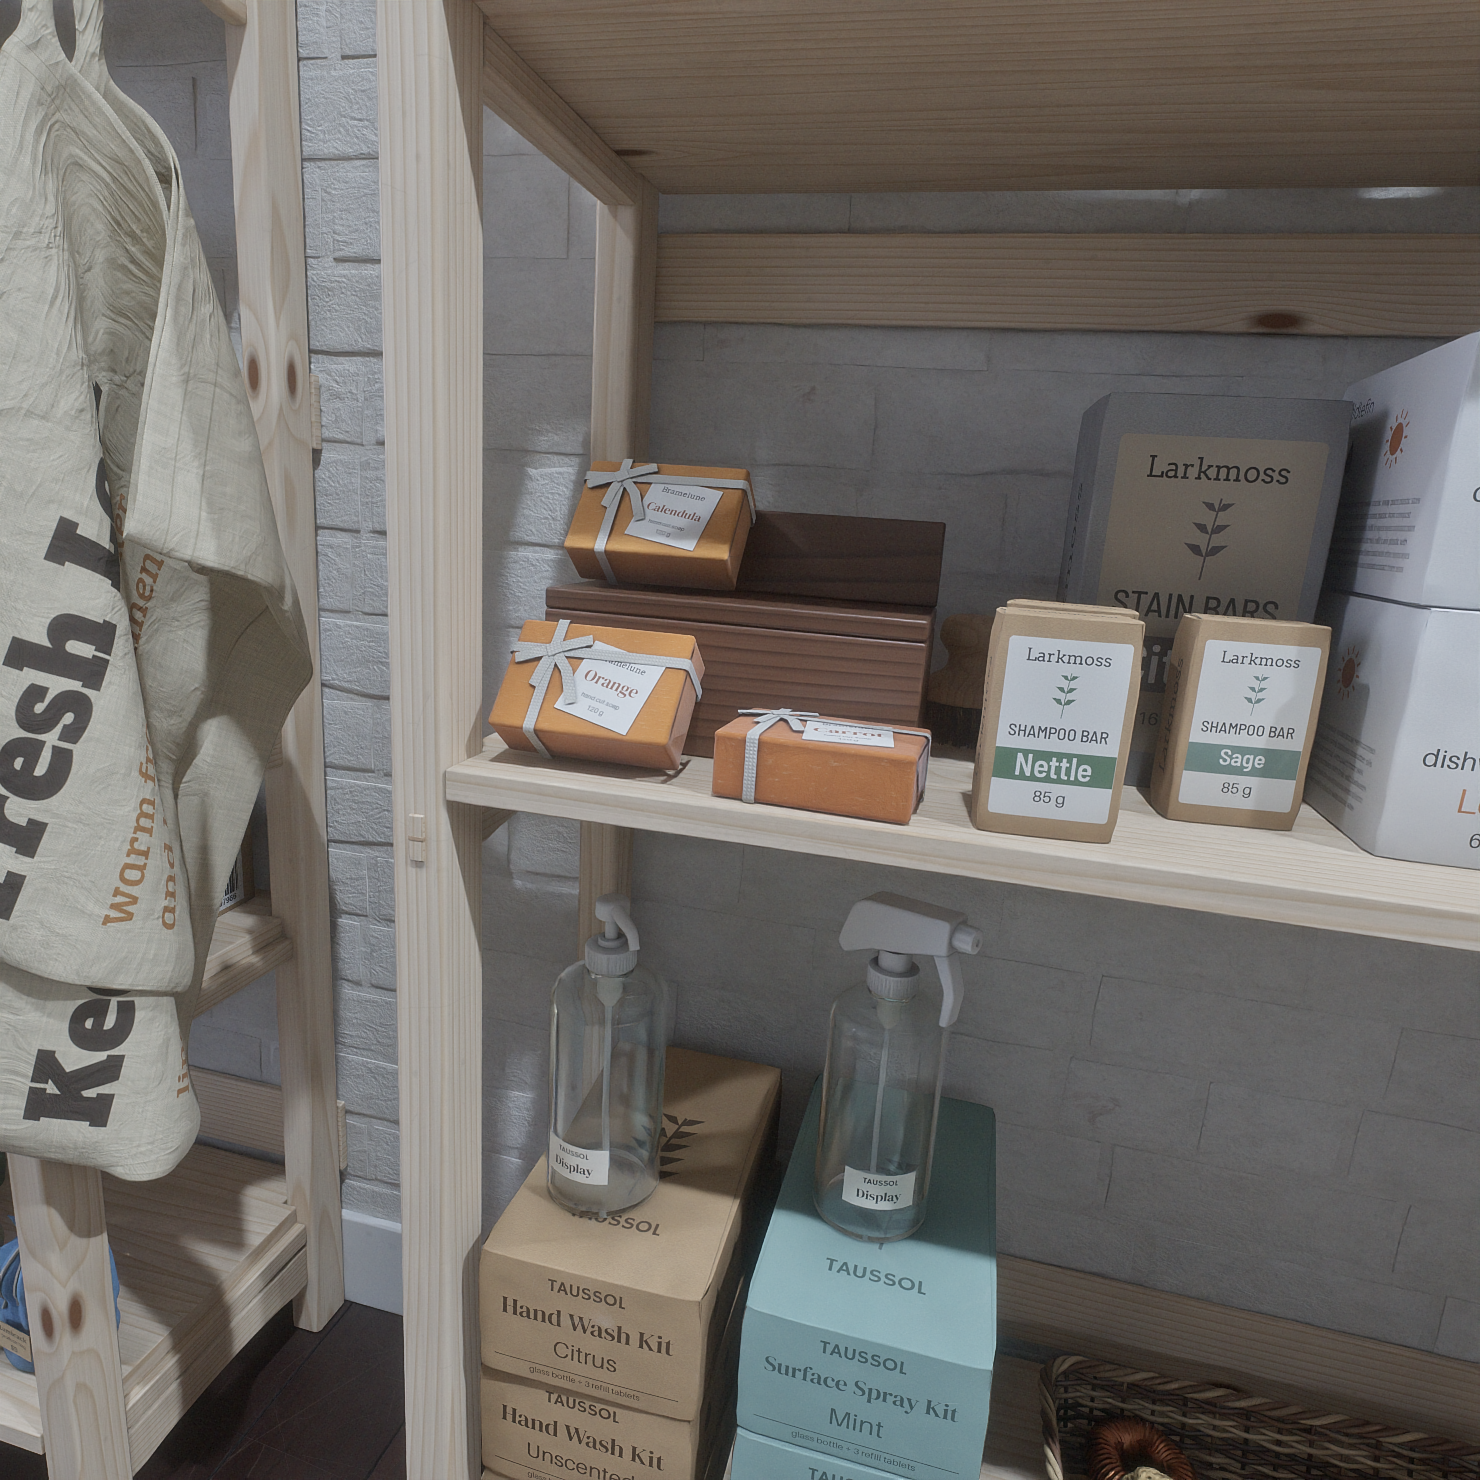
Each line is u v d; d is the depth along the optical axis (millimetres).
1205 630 465
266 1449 847
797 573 591
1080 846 438
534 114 512
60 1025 574
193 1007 741
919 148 576
